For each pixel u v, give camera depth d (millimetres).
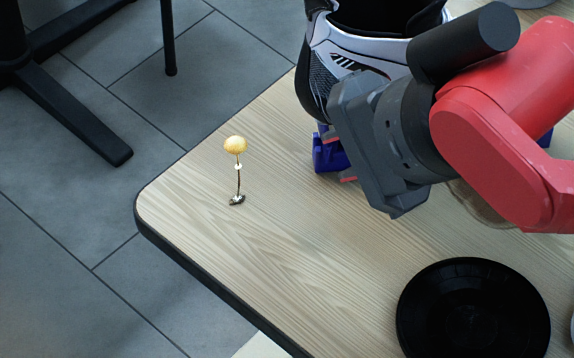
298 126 1385
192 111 2388
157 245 1313
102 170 2302
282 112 1397
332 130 1071
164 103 2401
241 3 2566
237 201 1319
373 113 978
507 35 835
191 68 2456
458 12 1492
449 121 838
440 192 1329
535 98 837
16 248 2197
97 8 2497
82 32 2484
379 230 1299
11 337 2087
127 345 2077
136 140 2345
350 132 1014
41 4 2566
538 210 821
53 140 2346
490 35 829
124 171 2300
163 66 2460
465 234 1295
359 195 1326
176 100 2406
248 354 1539
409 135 914
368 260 1276
